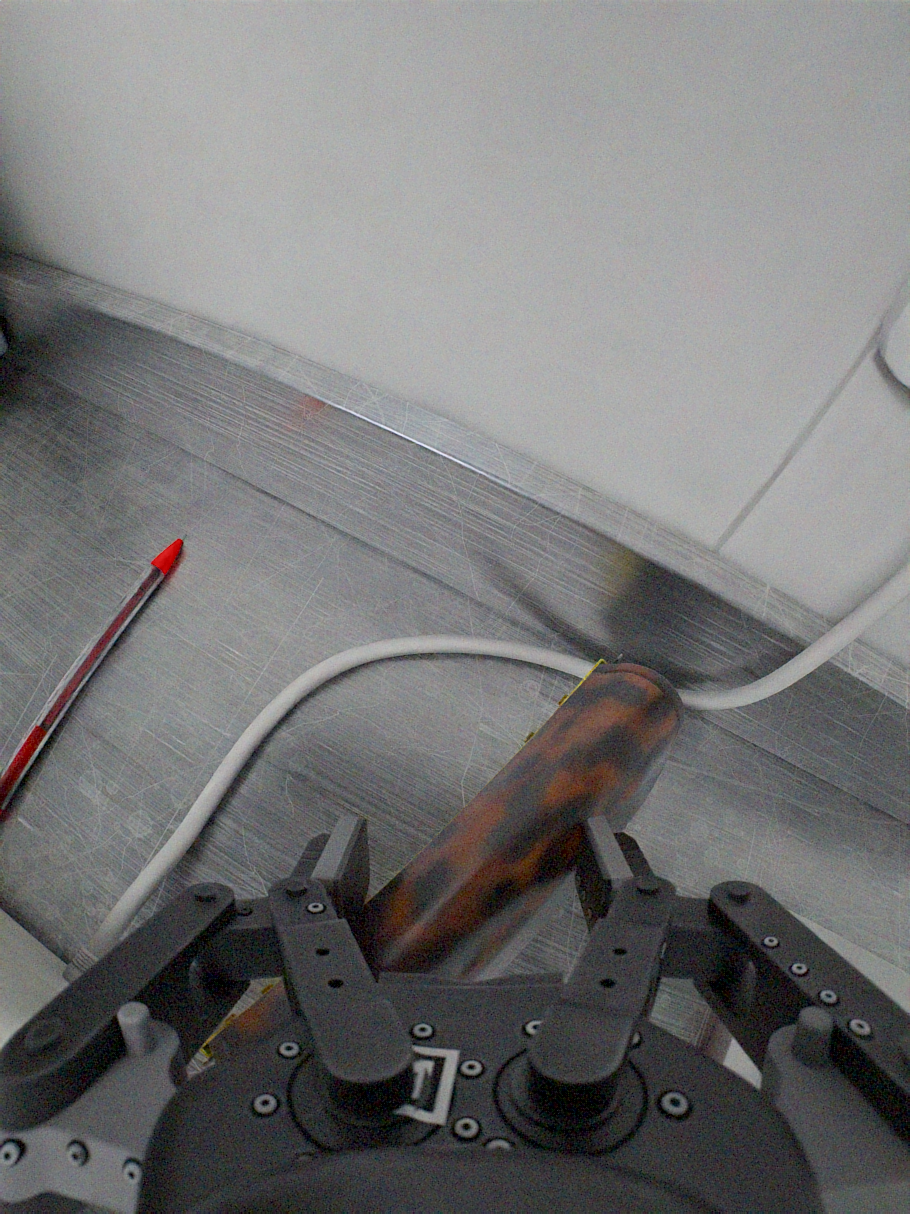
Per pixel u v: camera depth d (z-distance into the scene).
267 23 0.125
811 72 0.091
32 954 0.136
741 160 0.109
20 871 0.169
